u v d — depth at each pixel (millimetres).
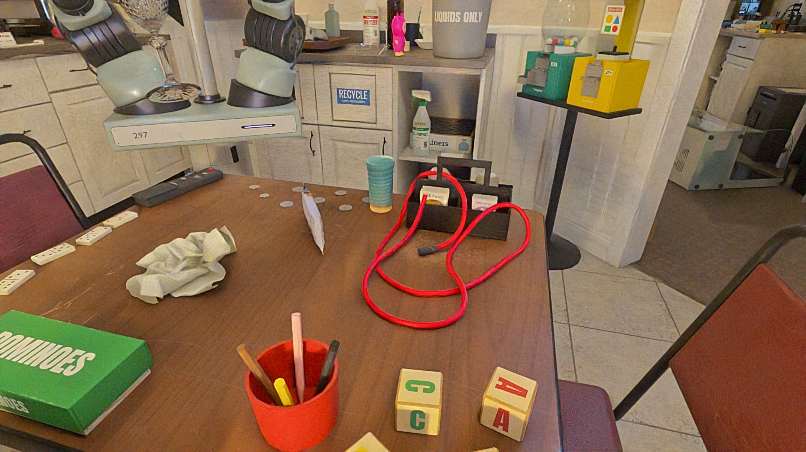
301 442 352
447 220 686
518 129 2145
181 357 450
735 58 3603
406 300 540
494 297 547
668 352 686
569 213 2116
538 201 2279
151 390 412
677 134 1681
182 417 385
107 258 620
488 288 564
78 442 363
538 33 1911
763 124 3227
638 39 1613
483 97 1660
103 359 392
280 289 558
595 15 1755
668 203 2572
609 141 1830
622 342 1511
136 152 2328
